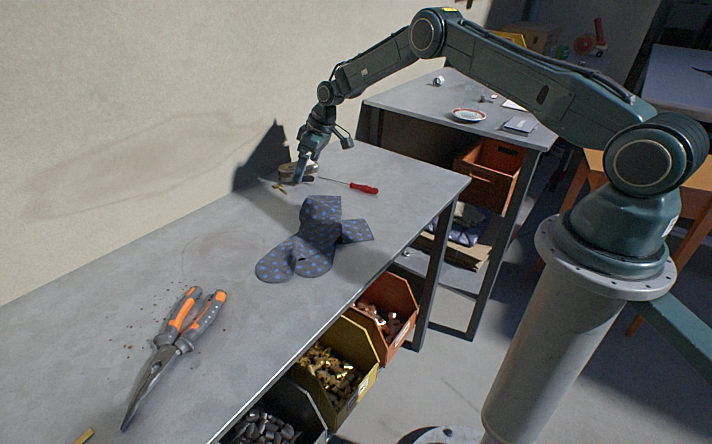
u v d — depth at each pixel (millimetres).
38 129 577
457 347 1497
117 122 666
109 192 699
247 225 828
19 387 506
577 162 2721
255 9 812
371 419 1247
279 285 683
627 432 1253
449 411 1282
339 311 642
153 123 720
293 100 1009
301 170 938
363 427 1225
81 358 545
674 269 509
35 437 456
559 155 2588
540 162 2429
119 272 691
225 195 924
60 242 661
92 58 601
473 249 1541
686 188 1197
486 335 1552
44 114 576
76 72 590
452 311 1650
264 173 1019
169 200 809
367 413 1263
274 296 661
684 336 446
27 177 588
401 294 1313
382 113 1306
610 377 1419
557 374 627
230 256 741
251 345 577
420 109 1216
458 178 1055
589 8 2301
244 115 892
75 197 655
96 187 677
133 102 676
